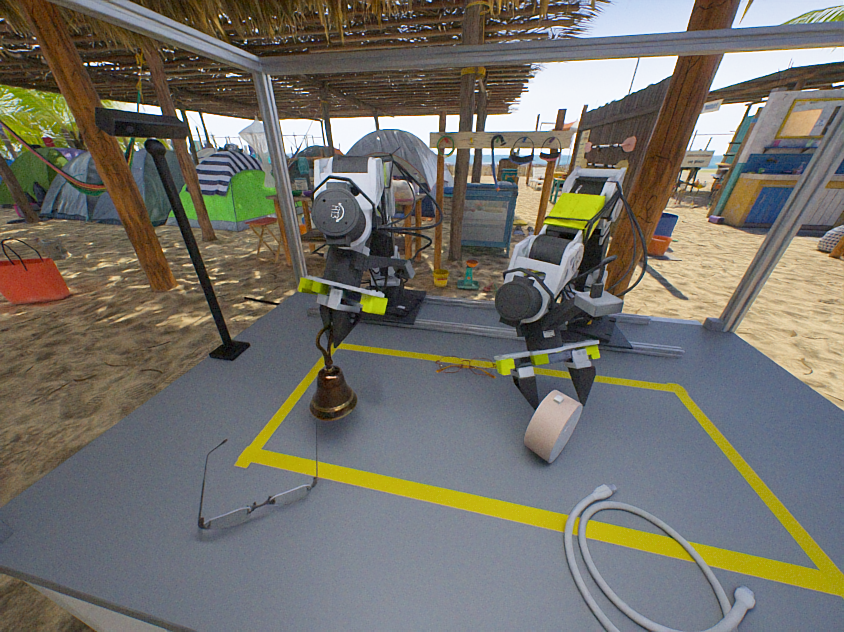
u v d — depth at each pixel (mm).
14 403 1458
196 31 545
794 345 1937
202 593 311
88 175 5285
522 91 7536
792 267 3279
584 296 340
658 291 2684
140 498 395
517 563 334
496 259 3484
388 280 817
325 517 375
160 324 2126
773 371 634
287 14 2081
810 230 4873
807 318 2253
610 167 4317
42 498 395
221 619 293
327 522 370
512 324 415
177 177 5366
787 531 365
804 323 2188
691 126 1326
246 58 669
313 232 3428
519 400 555
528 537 357
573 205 476
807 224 4859
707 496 401
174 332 2032
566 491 406
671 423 509
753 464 443
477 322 811
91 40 4136
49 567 330
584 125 5931
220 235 4432
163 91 3248
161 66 3190
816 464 444
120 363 1735
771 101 4630
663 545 350
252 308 2350
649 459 449
